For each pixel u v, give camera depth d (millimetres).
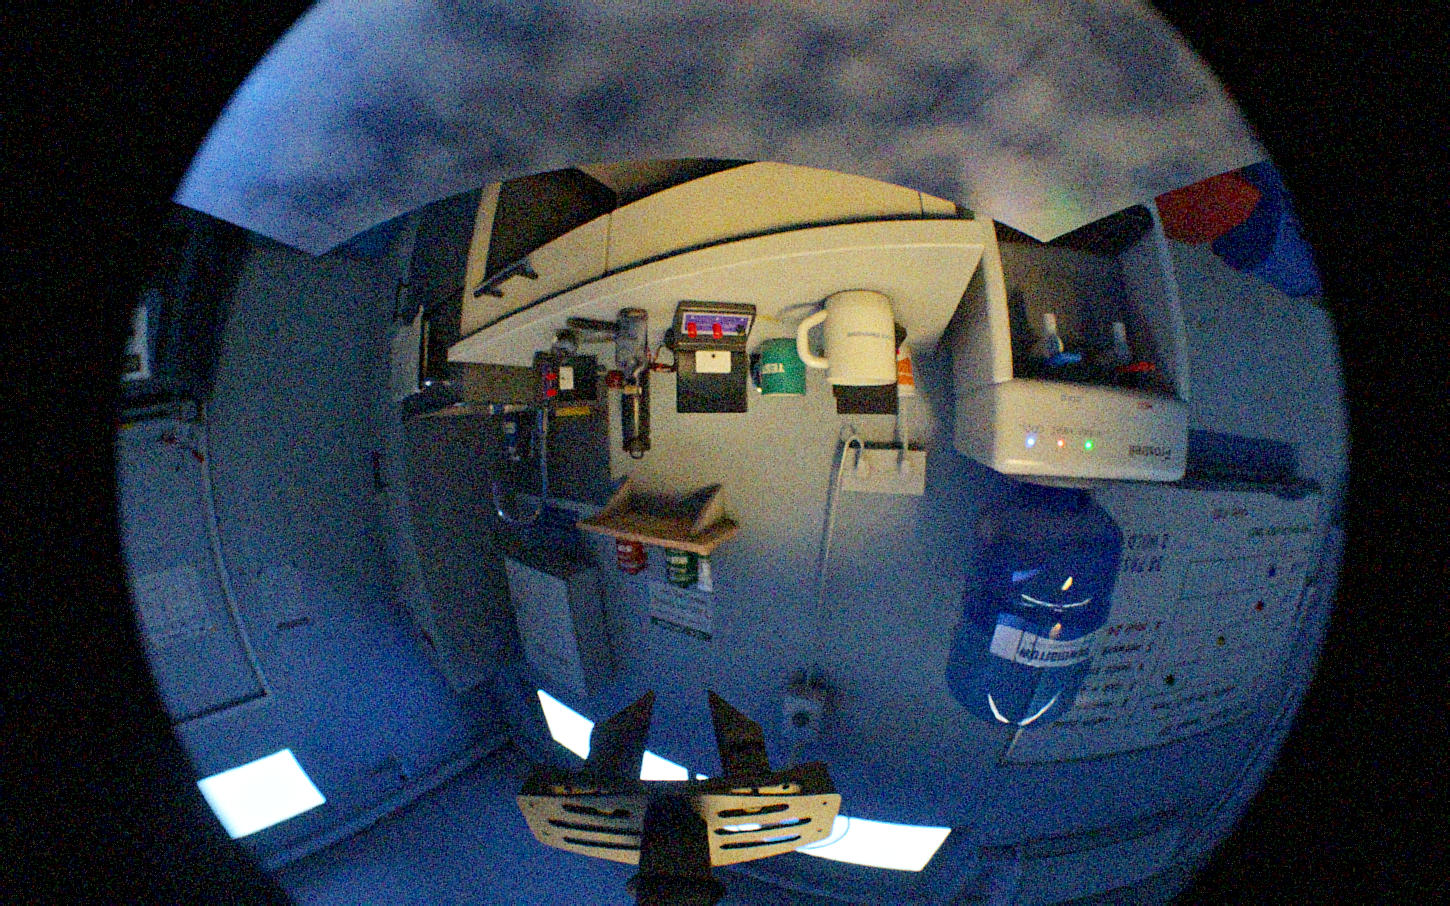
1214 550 332
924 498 694
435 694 1382
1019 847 535
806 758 873
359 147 56
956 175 119
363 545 1141
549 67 63
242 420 547
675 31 58
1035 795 558
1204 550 352
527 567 1059
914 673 727
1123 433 257
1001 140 85
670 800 110
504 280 410
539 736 1610
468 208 566
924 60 59
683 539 764
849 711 805
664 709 1083
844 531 774
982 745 648
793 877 952
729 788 128
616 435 1016
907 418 693
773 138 115
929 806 712
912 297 343
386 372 929
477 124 78
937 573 693
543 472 1095
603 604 1127
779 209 289
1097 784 455
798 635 846
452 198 615
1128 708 438
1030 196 114
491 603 1156
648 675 1088
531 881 833
